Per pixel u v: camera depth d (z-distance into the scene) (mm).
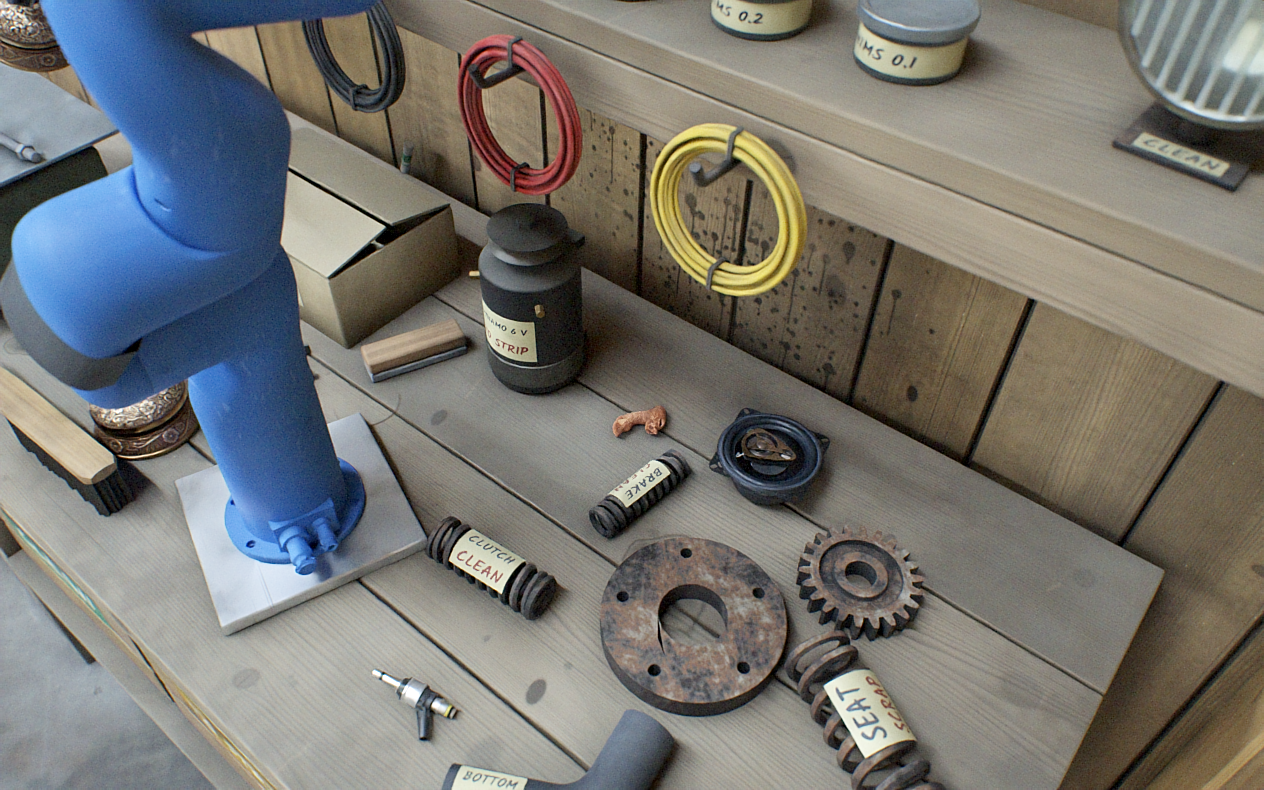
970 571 897
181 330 676
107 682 1736
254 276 640
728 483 966
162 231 577
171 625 851
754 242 1029
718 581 857
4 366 1075
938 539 921
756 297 1075
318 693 807
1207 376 793
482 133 804
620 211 1141
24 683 1732
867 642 844
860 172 624
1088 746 1141
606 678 818
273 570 872
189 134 488
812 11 707
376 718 792
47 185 1092
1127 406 857
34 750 1647
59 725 1678
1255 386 537
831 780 760
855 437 1011
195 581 882
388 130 1365
